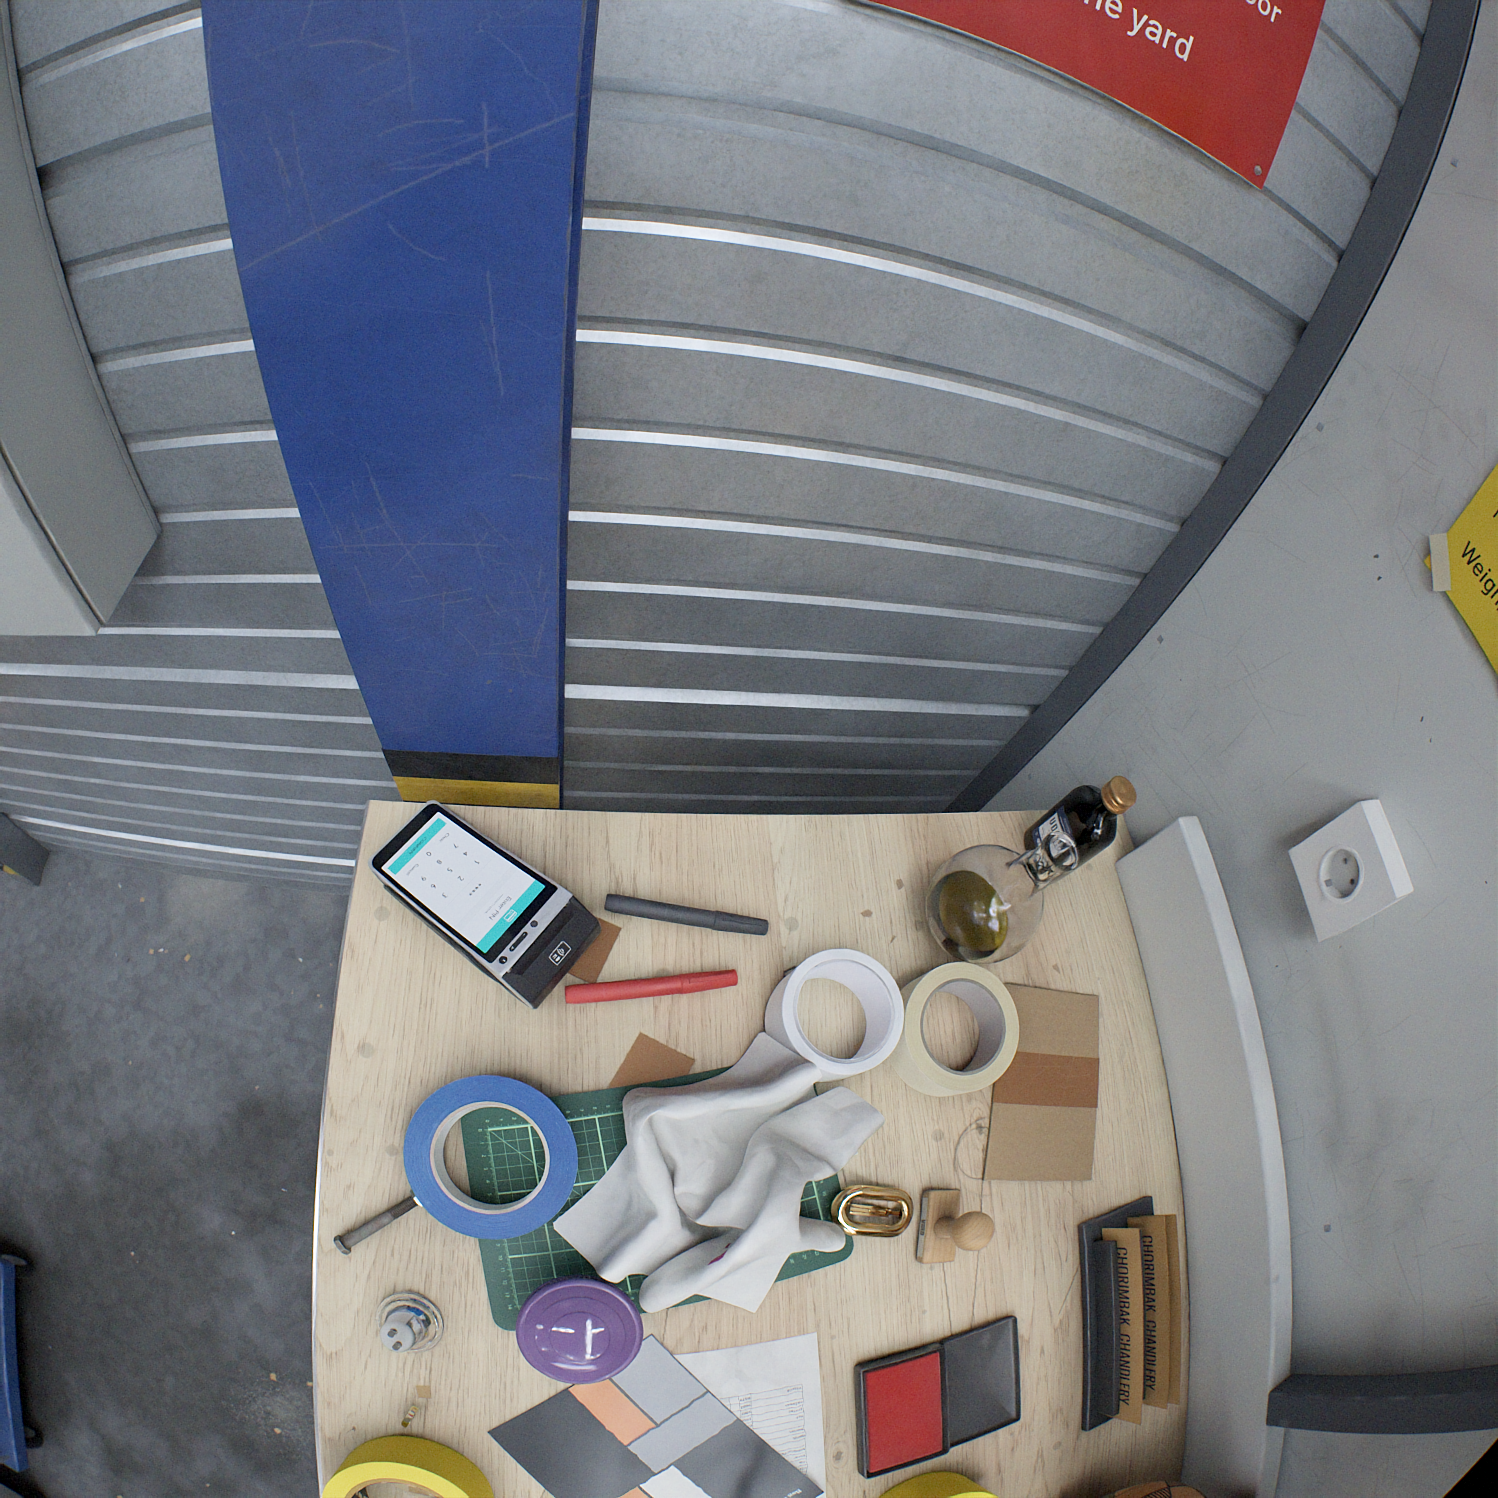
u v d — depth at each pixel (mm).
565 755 900
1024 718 849
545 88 192
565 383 457
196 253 348
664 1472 262
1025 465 517
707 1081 447
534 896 486
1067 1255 362
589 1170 410
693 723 842
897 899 562
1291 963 379
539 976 458
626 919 534
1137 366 420
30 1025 1051
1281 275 315
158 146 283
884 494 553
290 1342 790
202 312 386
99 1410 542
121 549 486
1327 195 240
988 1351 314
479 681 504
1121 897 572
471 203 232
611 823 585
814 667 753
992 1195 402
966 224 352
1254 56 177
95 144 257
